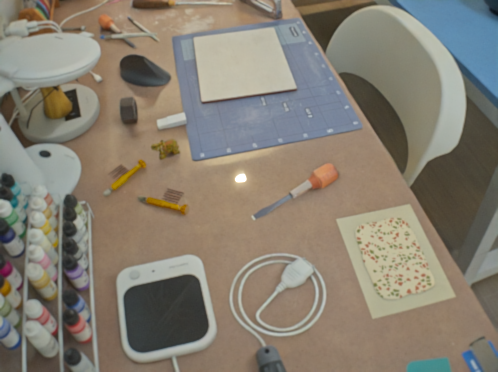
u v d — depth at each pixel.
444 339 0.629
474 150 1.928
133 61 1.051
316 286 0.695
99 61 1.141
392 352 0.618
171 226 0.782
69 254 0.666
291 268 0.704
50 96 0.919
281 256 0.739
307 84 1.058
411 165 1.026
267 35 1.195
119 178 0.846
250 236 0.768
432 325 0.646
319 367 0.606
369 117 2.088
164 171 0.874
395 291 0.686
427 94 1.015
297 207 0.811
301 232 0.773
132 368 0.601
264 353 0.589
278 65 1.099
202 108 1.001
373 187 0.842
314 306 0.670
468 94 1.068
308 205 0.814
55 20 1.298
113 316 0.659
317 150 0.912
